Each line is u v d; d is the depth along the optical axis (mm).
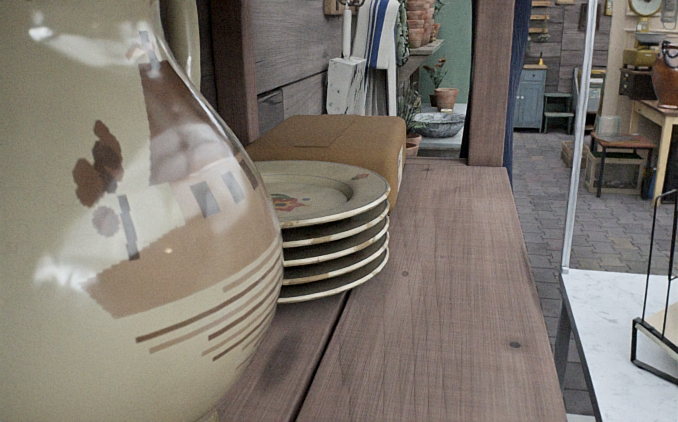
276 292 233
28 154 171
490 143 760
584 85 1497
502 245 502
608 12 7027
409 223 559
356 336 361
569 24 7177
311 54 1318
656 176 4389
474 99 748
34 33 178
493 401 298
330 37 1492
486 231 535
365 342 354
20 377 166
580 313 1418
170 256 183
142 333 177
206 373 201
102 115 184
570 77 7361
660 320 1191
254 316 215
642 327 1165
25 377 166
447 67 3730
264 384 315
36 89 177
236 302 203
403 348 347
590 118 7458
